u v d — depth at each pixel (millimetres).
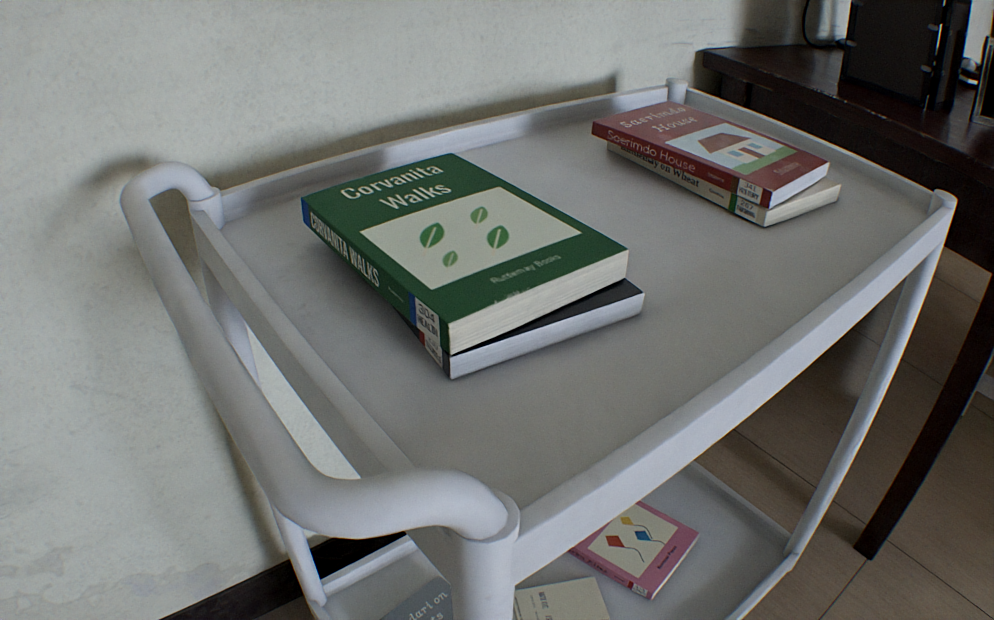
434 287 378
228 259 438
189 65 537
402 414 353
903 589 982
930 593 965
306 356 355
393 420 349
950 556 1027
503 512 259
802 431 1337
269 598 949
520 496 310
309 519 220
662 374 385
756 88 960
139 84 513
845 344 1596
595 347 405
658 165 621
